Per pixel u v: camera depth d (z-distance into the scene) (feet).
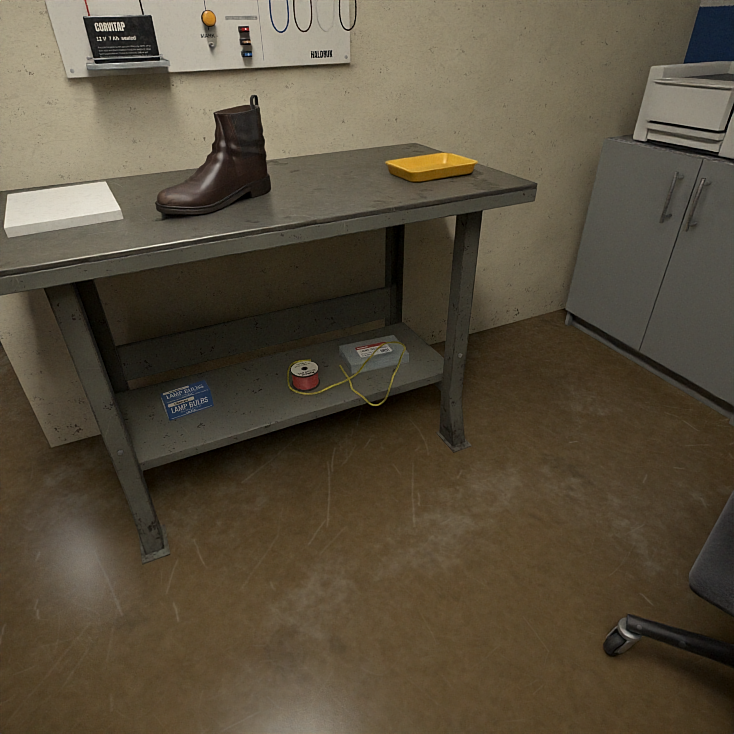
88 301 4.790
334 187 4.161
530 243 7.184
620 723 3.366
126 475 4.186
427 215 3.855
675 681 3.570
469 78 5.598
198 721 3.429
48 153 4.365
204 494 5.092
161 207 3.538
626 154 6.062
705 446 5.502
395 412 6.095
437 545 4.538
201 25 4.315
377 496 5.021
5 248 3.154
